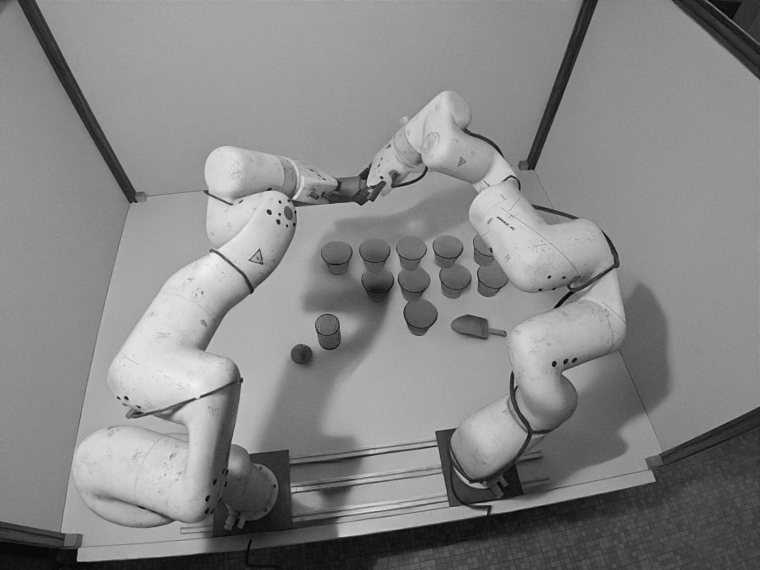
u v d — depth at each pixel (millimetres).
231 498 752
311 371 1194
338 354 1224
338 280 1362
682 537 1654
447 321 1290
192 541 955
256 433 1096
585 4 1156
